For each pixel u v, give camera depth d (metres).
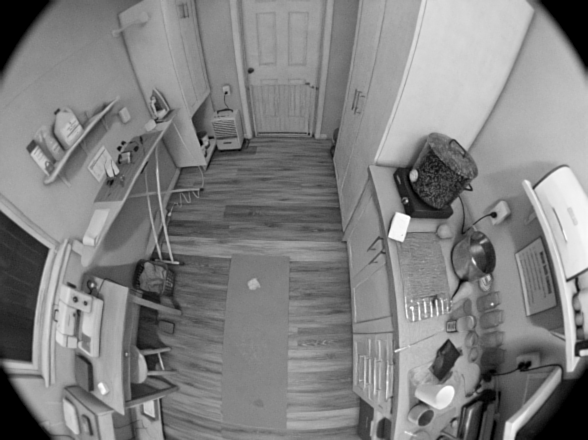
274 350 1.301
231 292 1.528
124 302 0.750
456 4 0.227
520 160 0.460
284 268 1.649
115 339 0.631
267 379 1.173
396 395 0.474
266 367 1.226
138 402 0.565
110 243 1.109
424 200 0.779
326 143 2.485
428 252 0.760
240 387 1.121
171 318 1.370
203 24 1.159
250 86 1.895
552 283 0.256
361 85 1.085
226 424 0.919
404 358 0.540
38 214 0.427
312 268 1.657
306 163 2.280
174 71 1.140
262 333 1.369
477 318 0.576
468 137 0.765
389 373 0.637
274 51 1.607
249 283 1.574
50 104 0.354
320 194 2.051
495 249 0.652
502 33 0.214
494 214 0.622
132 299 0.842
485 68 0.406
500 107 0.504
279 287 1.565
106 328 0.649
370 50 0.832
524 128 0.389
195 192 2.053
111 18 0.450
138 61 0.949
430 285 0.683
